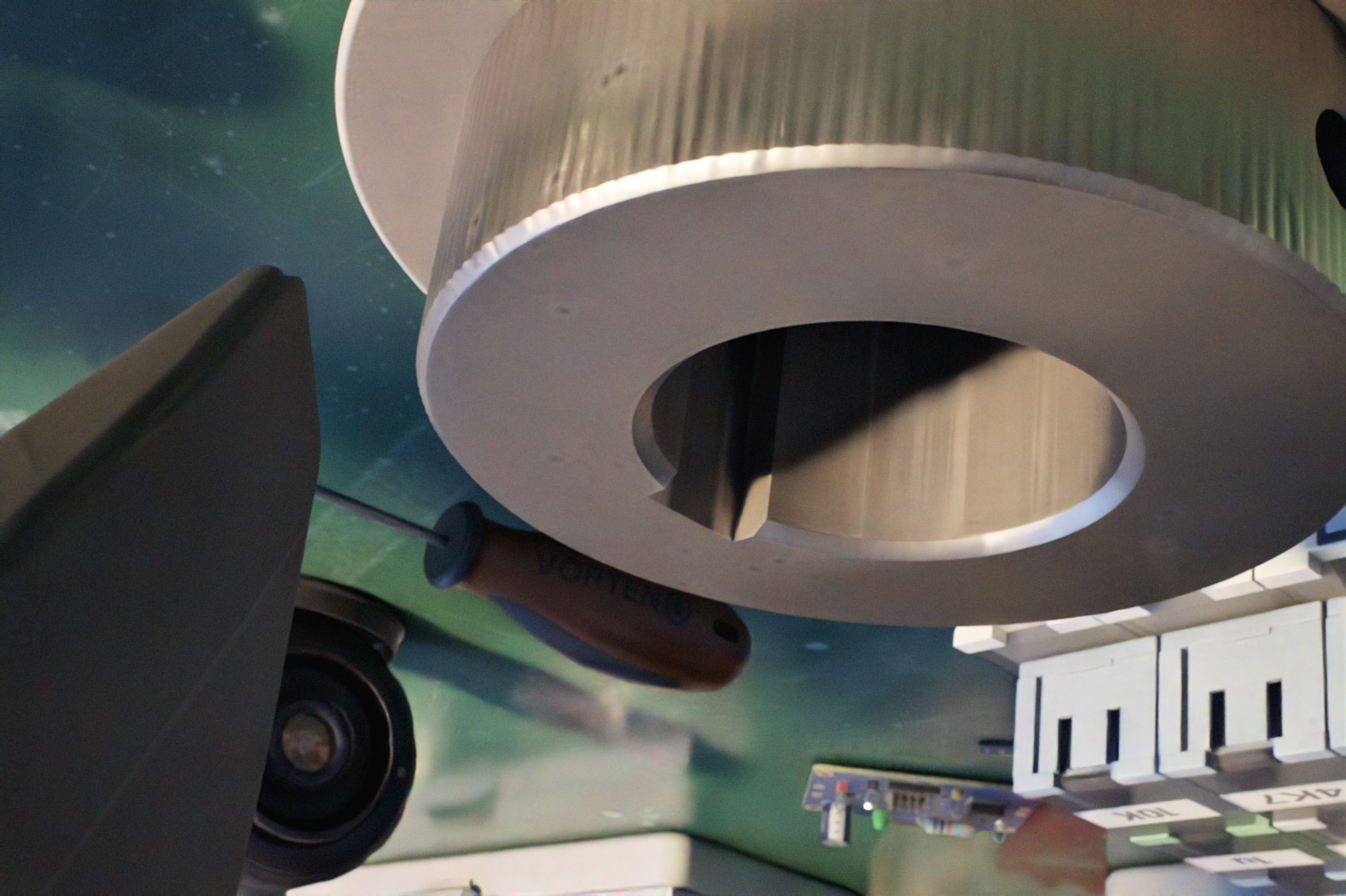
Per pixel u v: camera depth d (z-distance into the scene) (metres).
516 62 0.118
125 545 0.069
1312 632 0.210
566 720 0.455
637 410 0.131
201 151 0.218
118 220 0.237
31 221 0.240
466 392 0.131
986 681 0.382
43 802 0.065
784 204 0.102
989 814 0.467
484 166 0.117
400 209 0.149
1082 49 0.100
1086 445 0.142
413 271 0.159
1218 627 0.221
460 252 0.116
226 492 0.078
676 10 0.106
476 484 0.310
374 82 0.132
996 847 0.536
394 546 0.346
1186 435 0.124
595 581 0.311
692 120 0.102
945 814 0.490
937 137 0.097
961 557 0.151
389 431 0.293
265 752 0.088
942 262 0.106
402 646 0.410
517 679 0.424
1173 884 0.522
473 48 0.127
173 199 0.230
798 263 0.108
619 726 0.454
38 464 0.066
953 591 0.159
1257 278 0.104
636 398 0.129
